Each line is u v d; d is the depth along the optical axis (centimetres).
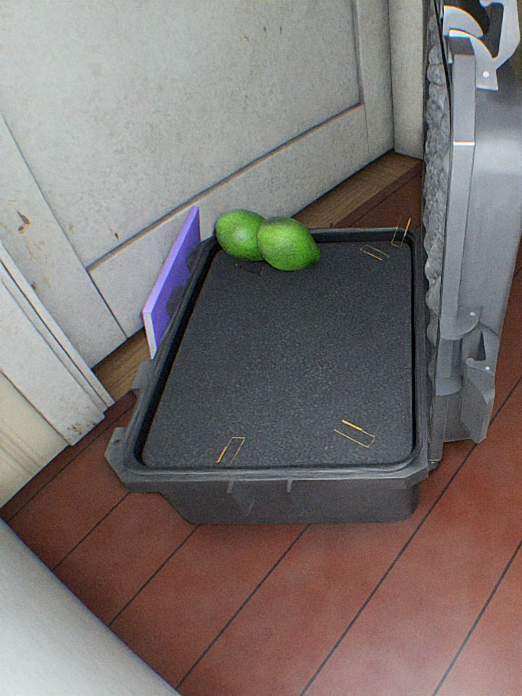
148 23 54.9
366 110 97.2
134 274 70.6
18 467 58.9
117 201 64.1
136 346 75.1
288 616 52.3
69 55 49.0
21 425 57.1
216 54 65.4
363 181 103.4
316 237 69.9
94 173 59.4
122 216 65.8
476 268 29.6
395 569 55.5
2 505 58.8
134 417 50.3
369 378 55.5
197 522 57.5
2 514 58.2
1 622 26.2
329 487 48.3
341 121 92.7
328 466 47.8
